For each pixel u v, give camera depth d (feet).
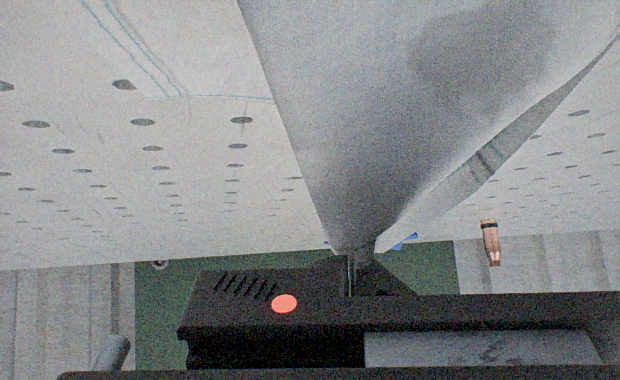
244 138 1.053
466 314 0.322
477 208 2.368
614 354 0.326
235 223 2.204
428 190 0.479
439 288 4.197
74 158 1.091
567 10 0.447
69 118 0.866
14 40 0.609
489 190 1.915
